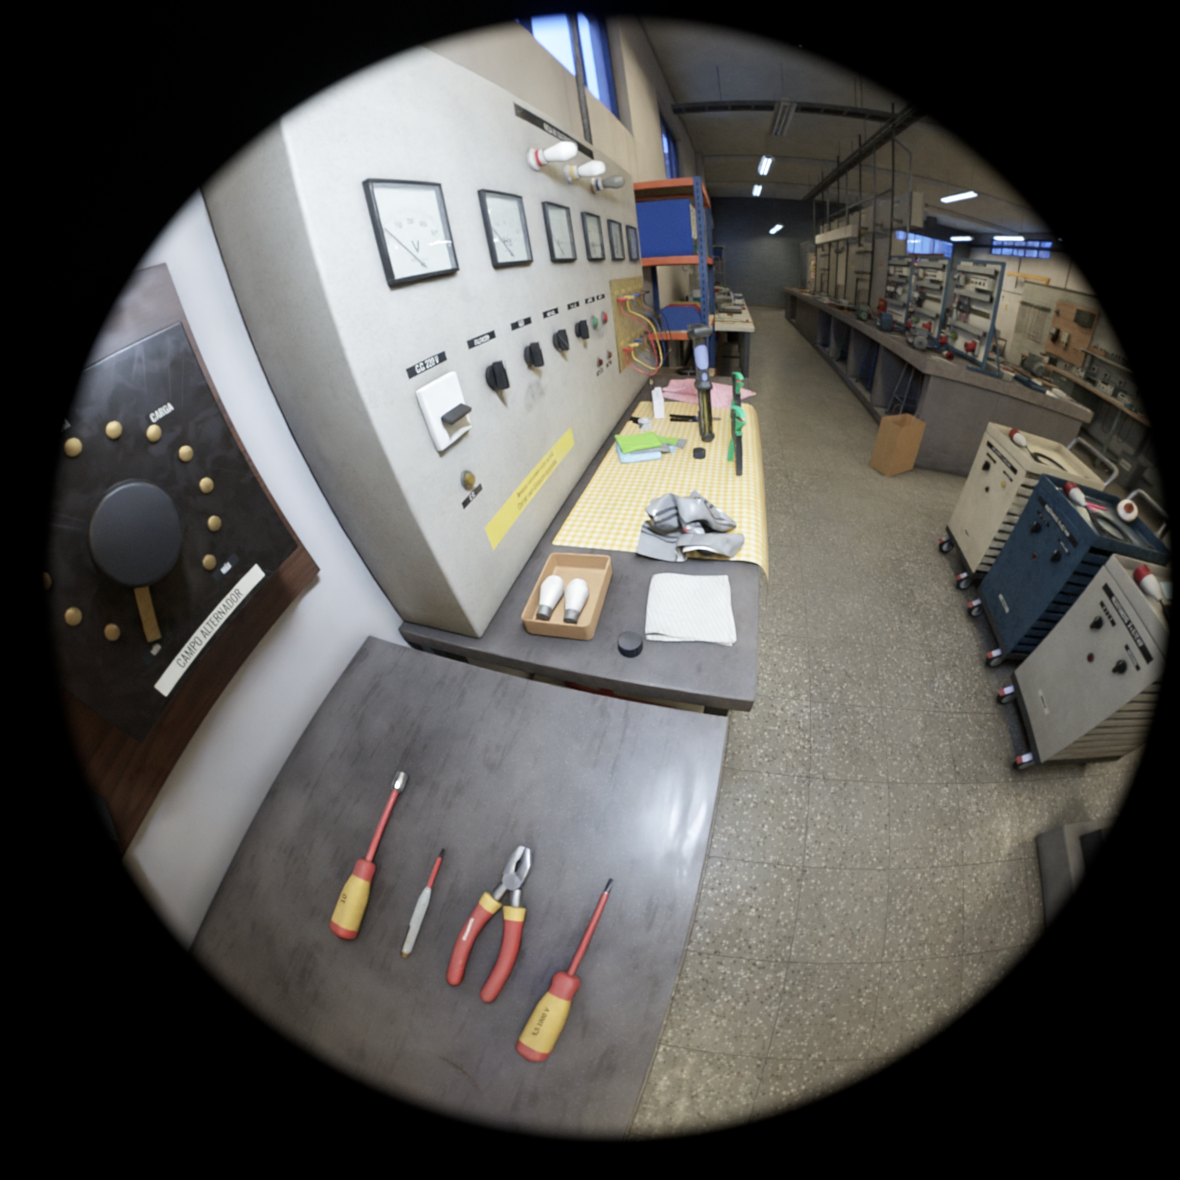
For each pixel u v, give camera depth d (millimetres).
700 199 1302
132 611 179
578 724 470
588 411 1004
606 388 1119
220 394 305
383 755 452
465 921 299
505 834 373
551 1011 213
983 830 764
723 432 1145
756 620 614
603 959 267
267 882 300
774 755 1164
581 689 1197
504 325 574
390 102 205
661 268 2586
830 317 4877
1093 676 589
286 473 431
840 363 4284
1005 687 1097
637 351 1399
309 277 253
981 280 1390
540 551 811
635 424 1253
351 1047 169
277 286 262
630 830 367
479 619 641
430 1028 203
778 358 4814
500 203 463
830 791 1032
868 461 2476
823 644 1449
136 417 160
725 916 821
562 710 487
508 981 251
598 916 294
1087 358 2360
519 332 622
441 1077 163
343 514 516
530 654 620
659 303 2452
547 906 312
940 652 1301
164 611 210
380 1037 186
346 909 275
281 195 185
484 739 464
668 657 586
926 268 2105
